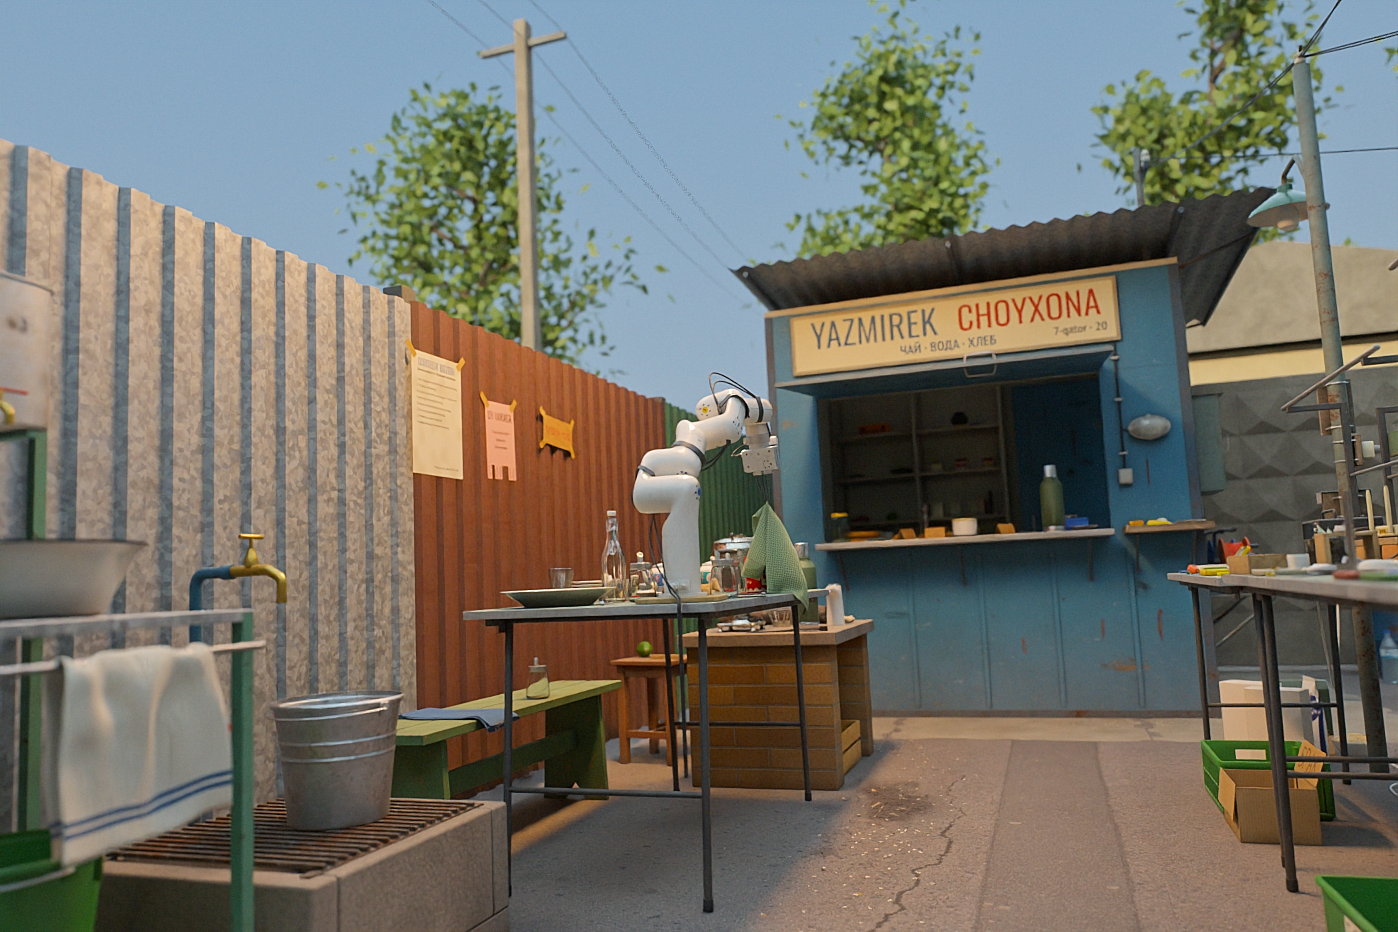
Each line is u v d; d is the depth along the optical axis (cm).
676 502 252.2
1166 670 496.2
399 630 316.1
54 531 210.5
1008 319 533.0
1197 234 517.4
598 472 467.7
